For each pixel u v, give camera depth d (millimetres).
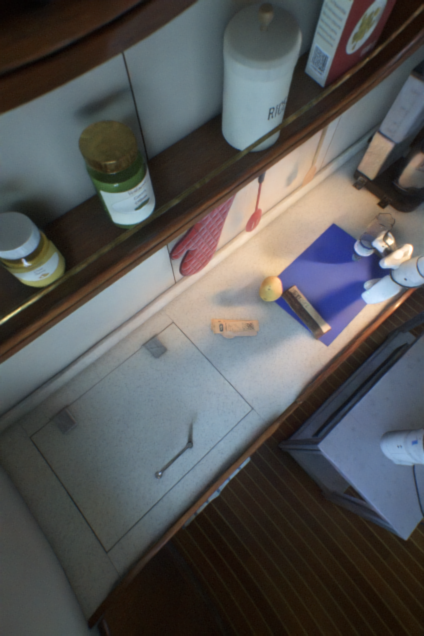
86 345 941
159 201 566
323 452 1112
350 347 1007
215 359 1021
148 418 958
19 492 891
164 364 1013
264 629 1536
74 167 509
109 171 434
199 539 1633
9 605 681
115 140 432
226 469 898
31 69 260
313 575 1597
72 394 978
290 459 1763
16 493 881
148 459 921
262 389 991
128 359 1017
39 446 929
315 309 1082
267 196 1061
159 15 295
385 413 1151
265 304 1088
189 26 488
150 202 515
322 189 1254
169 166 592
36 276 467
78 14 260
